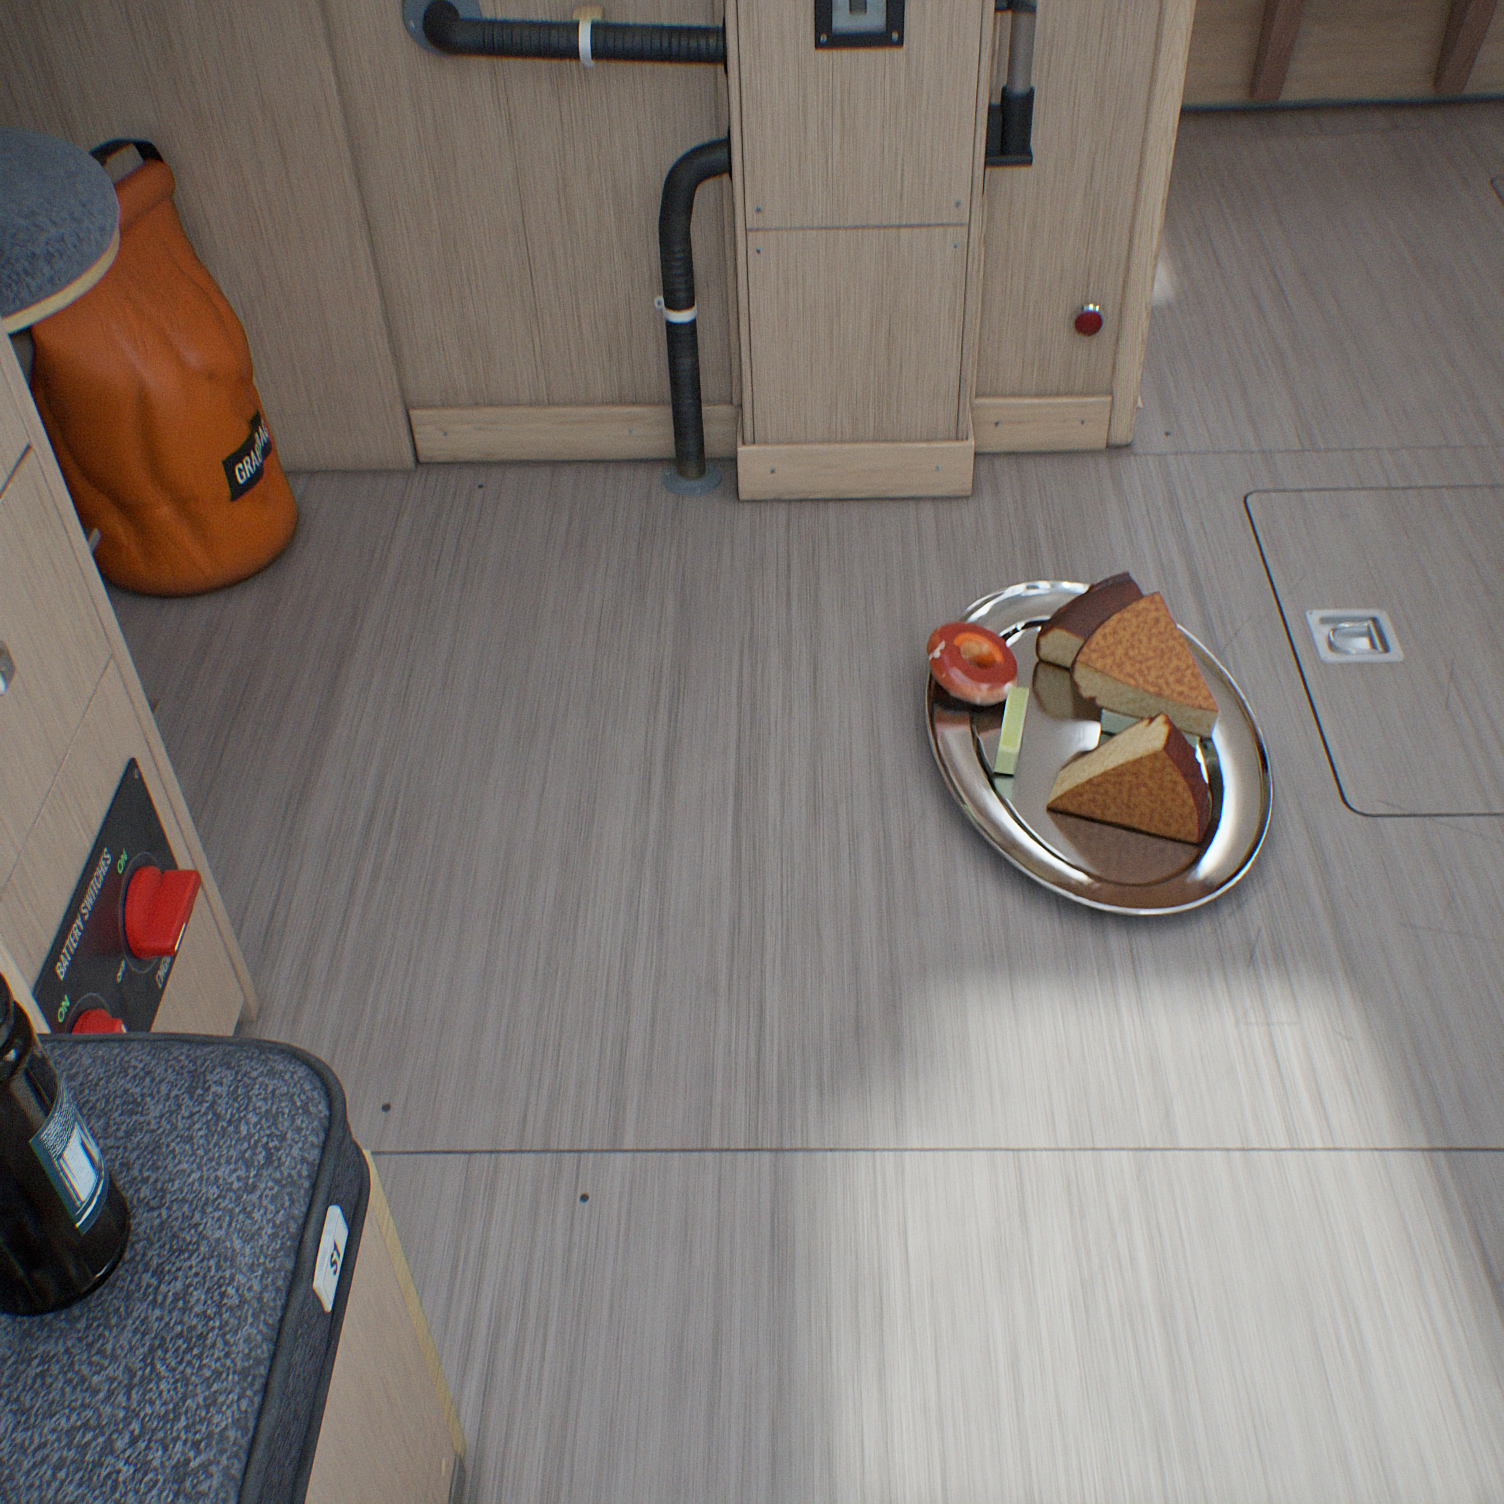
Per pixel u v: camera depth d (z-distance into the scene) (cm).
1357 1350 114.3
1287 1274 118.4
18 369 97.9
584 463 194.1
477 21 157.0
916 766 156.3
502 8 161.0
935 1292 118.1
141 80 164.3
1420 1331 115.1
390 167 171.8
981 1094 129.9
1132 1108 128.6
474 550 182.7
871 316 172.7
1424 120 251.9
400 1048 134.8
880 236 166.8
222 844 151.8
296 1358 71.8
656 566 179.6
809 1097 130.1
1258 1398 112.1
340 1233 77.2
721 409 189.2
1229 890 144.1
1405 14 246.1
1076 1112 128.4
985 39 153.8
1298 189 237.5
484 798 155.0
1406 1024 133.5
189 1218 72.1
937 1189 124.0
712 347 185.1
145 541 173.1
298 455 193.1
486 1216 123.6
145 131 167.7
